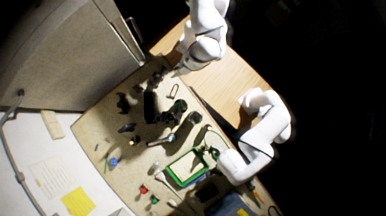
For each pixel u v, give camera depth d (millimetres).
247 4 1436
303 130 1739
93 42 500
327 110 1731
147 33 1710
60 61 436
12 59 294
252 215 602
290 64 1808
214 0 509
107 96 758
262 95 737
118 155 734
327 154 1451
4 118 296
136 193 720
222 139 779
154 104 682
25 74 329
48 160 448
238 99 957
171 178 742
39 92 449
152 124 762
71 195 443
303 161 1700
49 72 427
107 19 454
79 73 585
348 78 1701
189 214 727
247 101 884
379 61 1064
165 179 740
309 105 1779
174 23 1744
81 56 510
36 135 458
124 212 460
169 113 704
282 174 1662
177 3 1774
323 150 1563
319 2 1811
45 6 319
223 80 963
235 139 1662
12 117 360
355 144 1811
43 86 448
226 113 945
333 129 1674
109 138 739
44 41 315
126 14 1717
